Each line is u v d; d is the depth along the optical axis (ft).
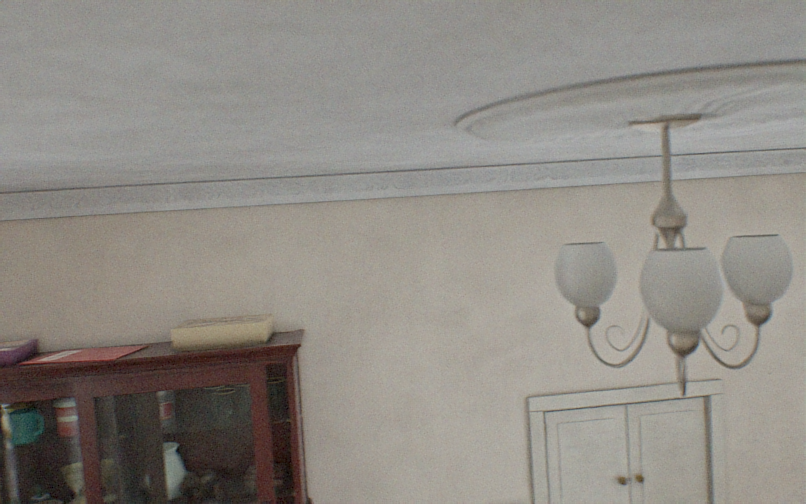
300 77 2.463
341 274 8.263
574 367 8.677
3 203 7.653
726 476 9.002
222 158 5.276
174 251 8.014
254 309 8.157
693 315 3.273
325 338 8.277
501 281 8.509
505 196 8.463
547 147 6.145
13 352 7.078
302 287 8.213
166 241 7.998
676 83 2.871
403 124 3.920
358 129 4.018
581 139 4.896
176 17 1.675
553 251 8.571
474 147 5.662
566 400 8.637
